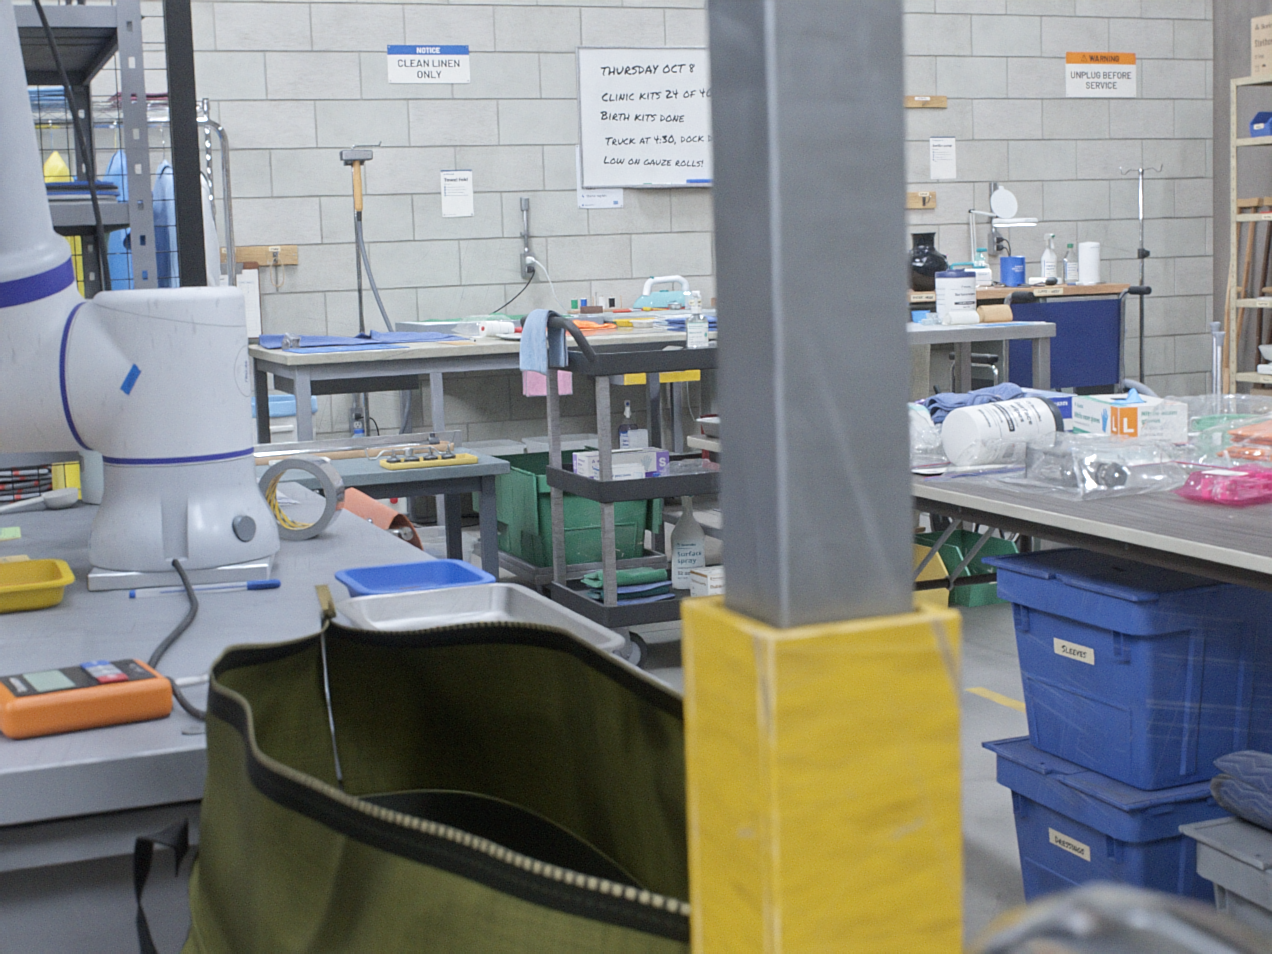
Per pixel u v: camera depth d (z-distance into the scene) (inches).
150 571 71.59
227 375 72.80
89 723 49.79
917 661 19.55
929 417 129.38
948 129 338.70
